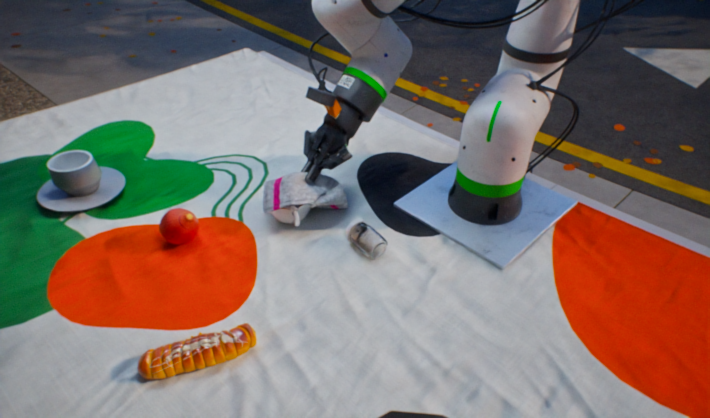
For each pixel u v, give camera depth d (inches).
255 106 58.78
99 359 33.53
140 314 36.13
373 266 39.35
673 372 32.76
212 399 31.21
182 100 59.66
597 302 36.75
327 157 42.57
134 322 35.63
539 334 34.63
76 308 36.67
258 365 32.86
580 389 31.71
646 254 40.38
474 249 40.20
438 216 43.26
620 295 37.26
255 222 43.38
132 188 47.03
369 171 49.02
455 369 32.56
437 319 35.49
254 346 33.93
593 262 39.70
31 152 51.26
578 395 31.41
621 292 37.47
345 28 39.55
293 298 36.97
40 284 38.42
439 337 34.36
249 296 37.17
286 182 41.48
